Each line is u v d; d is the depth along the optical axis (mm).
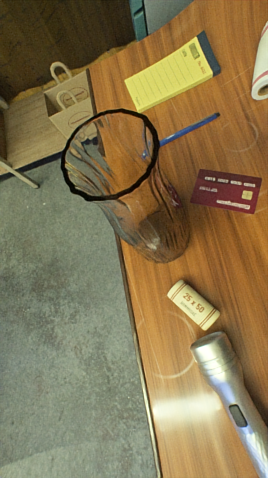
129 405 1141
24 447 1238
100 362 1226
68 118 1137
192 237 332
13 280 1487
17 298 1450
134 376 1165
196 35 406
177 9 432
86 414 1186
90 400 1196
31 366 1326
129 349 1201
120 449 1111
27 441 1240
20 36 1272
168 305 321
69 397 1228
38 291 1420
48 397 1259
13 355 1372
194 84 381
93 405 1186
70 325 1316
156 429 291
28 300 1425
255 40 373
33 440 1232
